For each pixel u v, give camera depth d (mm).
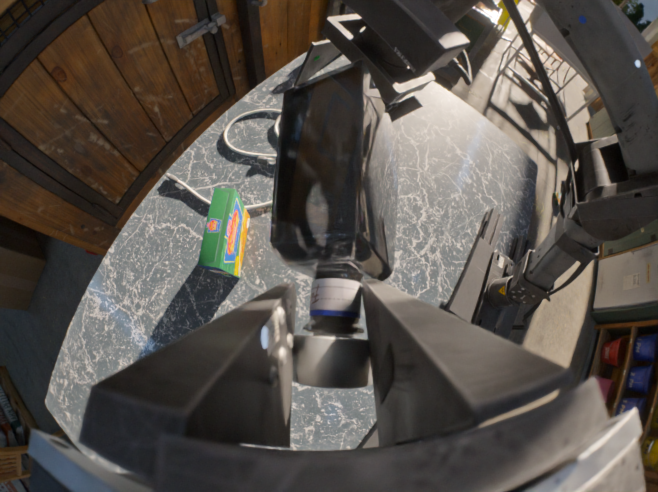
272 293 92
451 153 597
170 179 487
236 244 418
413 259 512
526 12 4142
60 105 261
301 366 95
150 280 443
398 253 512
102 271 429
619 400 776
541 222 1545
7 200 223
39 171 287
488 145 629
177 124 659
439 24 79
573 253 199
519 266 364
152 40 367
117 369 384
